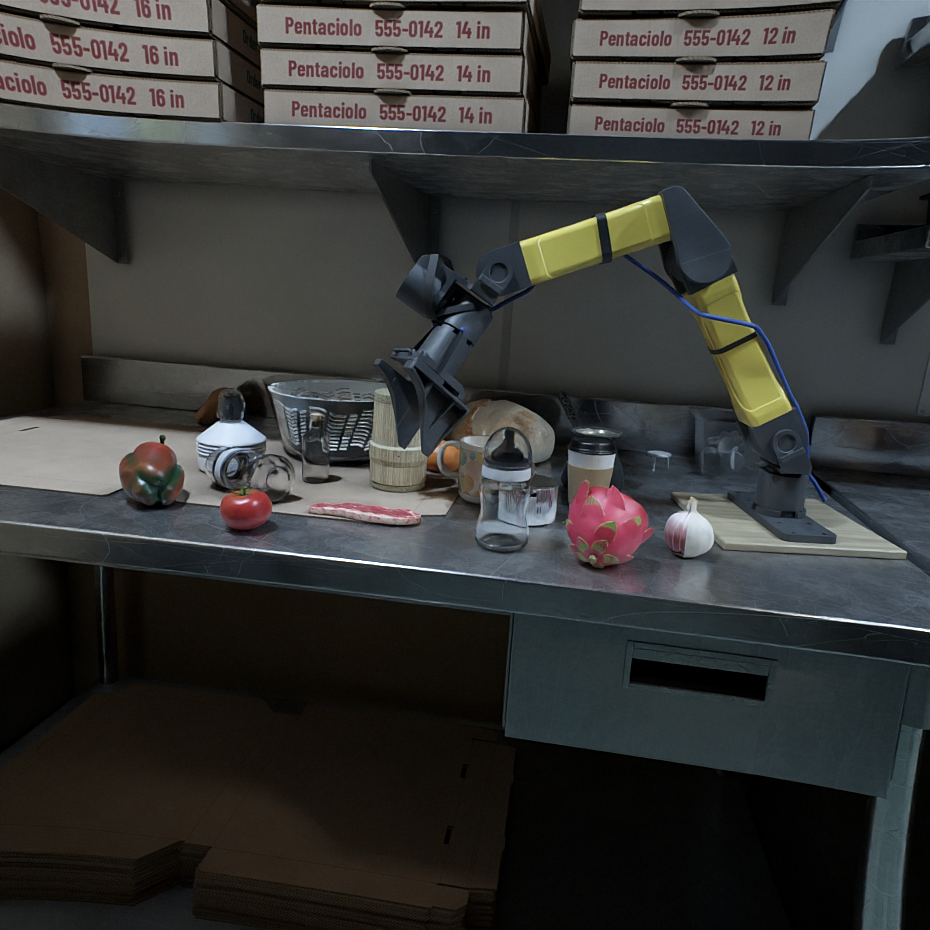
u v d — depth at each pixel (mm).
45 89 1033
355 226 1466
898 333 1355
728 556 870
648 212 884
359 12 974
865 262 1337
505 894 1177
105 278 1575
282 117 1013
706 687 784
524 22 952
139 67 1010
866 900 823
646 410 1417
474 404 1300
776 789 1404
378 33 976
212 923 1106
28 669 1669
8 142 1182
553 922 1134
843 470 1381
